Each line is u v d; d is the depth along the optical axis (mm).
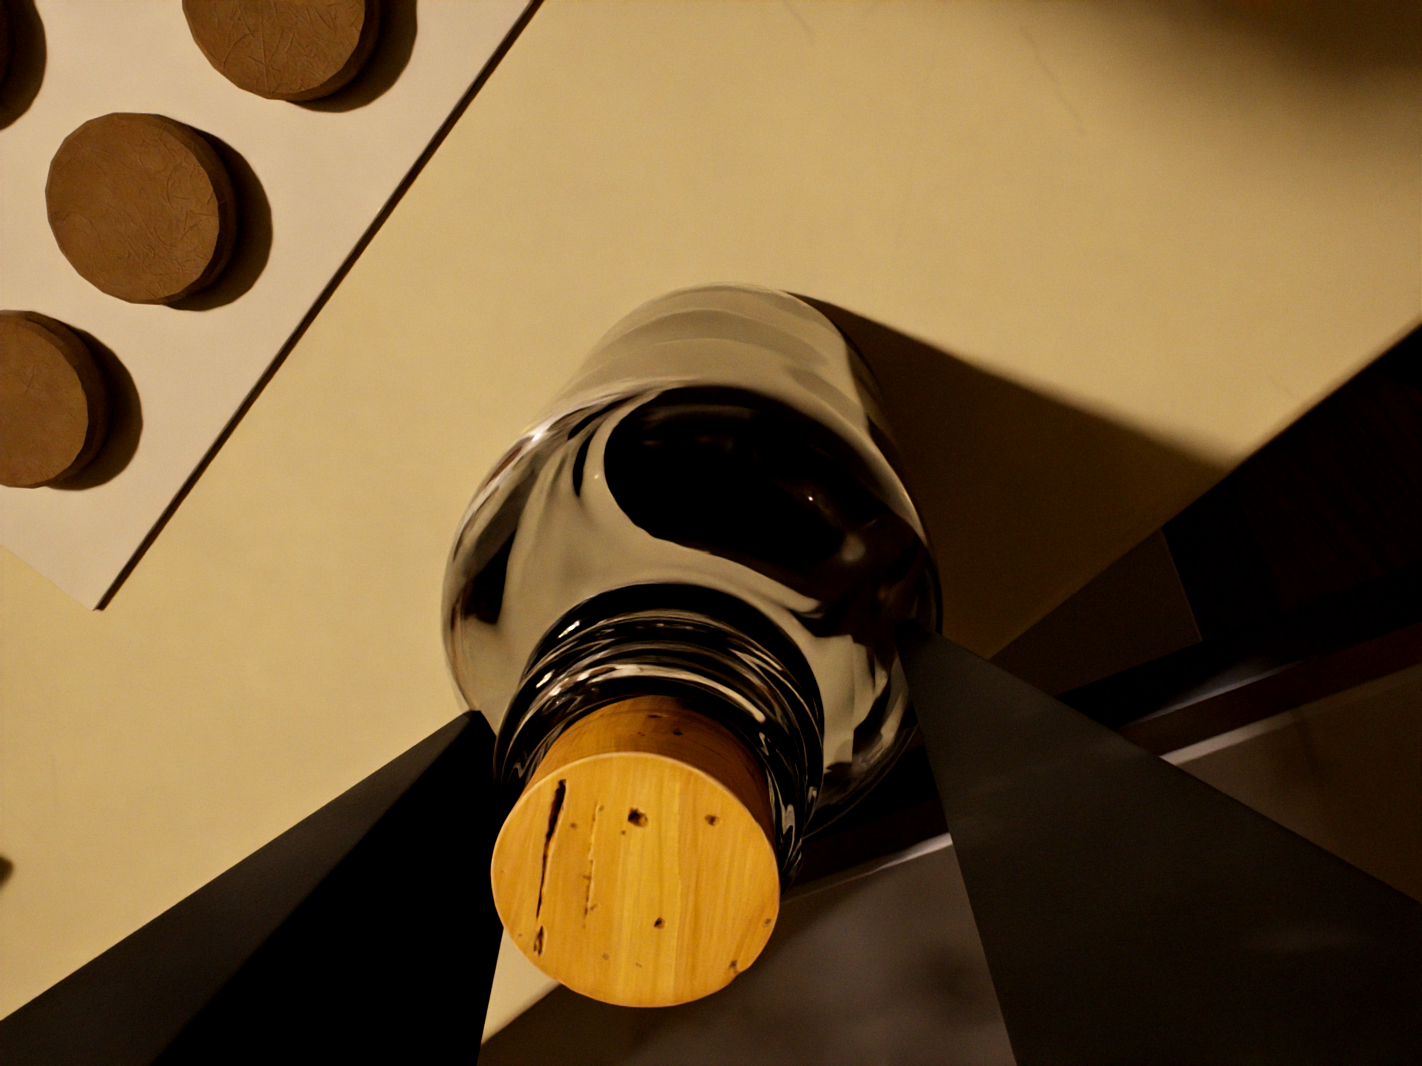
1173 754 224
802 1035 245
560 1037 248
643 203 157
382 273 161
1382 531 932
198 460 169
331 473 169
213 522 172
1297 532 936
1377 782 222
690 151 155
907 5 148
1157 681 251
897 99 151
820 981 241
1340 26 146
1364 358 157
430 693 178
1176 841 58
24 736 184
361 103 154
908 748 730
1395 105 148
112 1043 67
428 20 151
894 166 154
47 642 179
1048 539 166
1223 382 159
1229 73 148
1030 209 154
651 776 67
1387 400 903
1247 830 58
